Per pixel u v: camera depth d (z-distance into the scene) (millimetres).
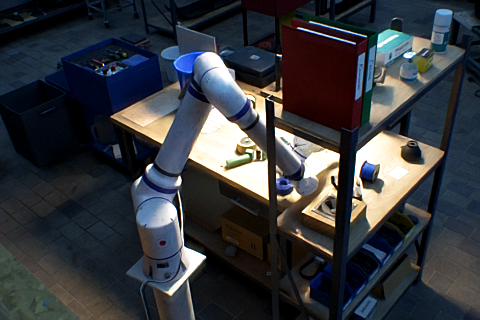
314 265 2480
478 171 3816
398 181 2323
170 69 5078
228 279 3112
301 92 1759
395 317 2839
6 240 3476
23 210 3715
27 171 4092
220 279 3114
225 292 3035
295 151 2253
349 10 5682
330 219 2046
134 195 2183
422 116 4452
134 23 6499
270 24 6260
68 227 3549
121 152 3772
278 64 3100
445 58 2120
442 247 3234
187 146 2055
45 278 3189
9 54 5924
